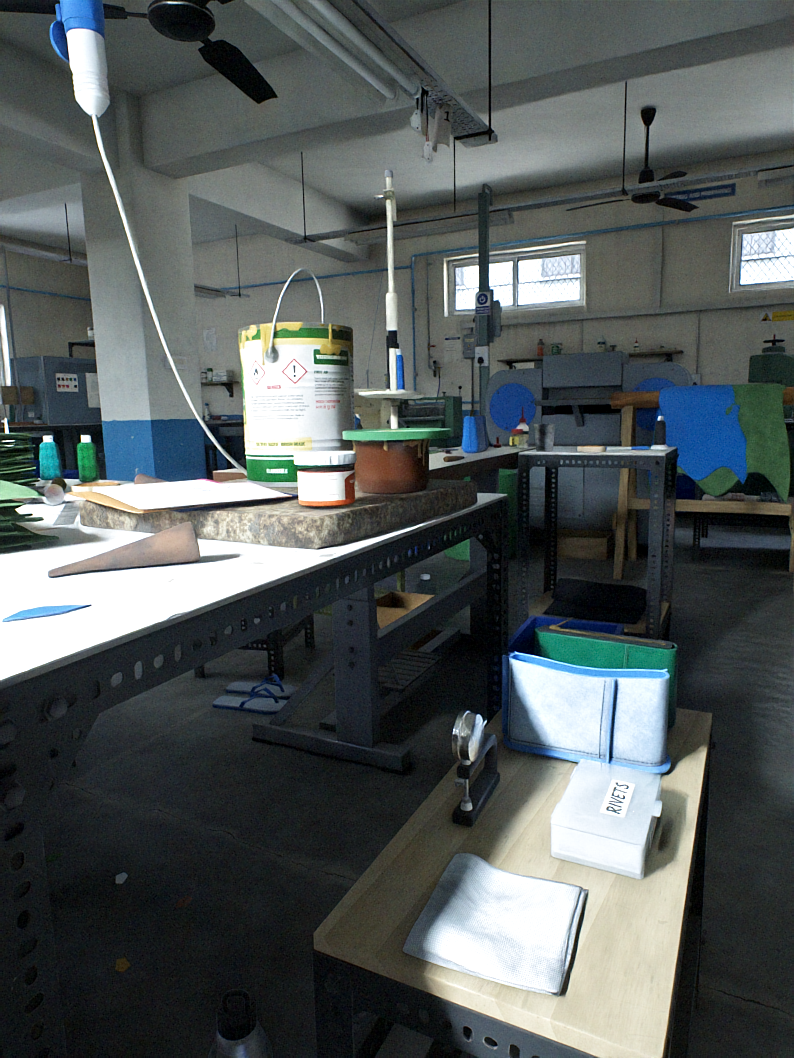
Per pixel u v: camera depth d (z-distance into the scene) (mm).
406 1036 1033
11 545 777
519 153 6016
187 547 682
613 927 610
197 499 843
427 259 7557
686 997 933
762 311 6304
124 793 1716
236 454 9179
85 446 1444
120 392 5126
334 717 1953
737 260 6425
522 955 574
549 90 3819
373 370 8112
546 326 7167
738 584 3569
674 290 6594
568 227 6927
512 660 921
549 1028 520
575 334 7052
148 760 1877
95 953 1206
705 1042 1013
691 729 978
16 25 3893
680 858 700
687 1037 875
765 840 1477
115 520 909
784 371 5851
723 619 2996
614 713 868
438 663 2549
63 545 812
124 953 1204
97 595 581
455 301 7669
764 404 3500
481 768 884
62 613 530
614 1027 511
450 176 6571
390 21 3934
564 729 894
